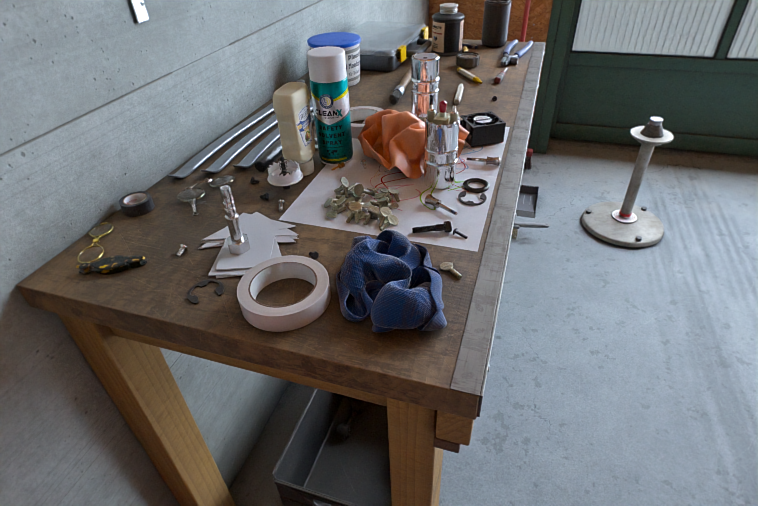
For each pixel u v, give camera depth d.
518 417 1.374
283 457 1.075
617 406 1.391
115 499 0.846
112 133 0.716
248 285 0.554
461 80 1.177
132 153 0.759
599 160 2.602
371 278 0.564
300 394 1.464
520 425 1.354
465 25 2.415
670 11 2.296
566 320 1.669
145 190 0.797
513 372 1.501
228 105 0.975
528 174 2.506
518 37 2.373
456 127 0.704
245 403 1.247
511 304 1.742
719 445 1.285
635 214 2.091
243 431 1.261
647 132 1.814
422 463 0.597
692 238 2.017
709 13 2.255
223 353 0.549
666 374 1.474
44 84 0.606
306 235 0.673
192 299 0.572
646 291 1.771
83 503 0.778
